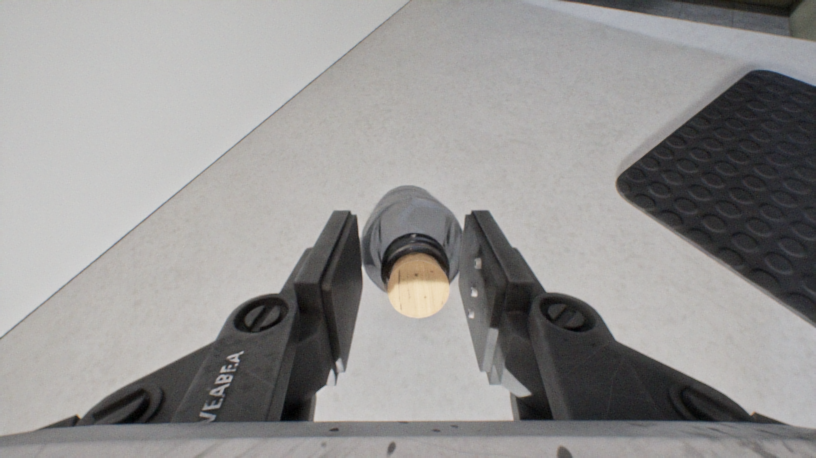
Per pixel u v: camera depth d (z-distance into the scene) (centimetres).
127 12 24.6
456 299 25.7
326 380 6.4
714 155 32.2
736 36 44.9
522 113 38.2
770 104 36.0
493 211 30.3
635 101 38.2
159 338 25.3
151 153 30.3
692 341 22.9
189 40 29.2
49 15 21.3
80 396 23.2
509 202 30.8
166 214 32.4
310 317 6.1
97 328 26.0
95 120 25.6
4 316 25.7
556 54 44.9
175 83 29.6
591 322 5.4
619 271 26.2
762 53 42.2
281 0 35.5
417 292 7.2
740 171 30.9
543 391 5.6
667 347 22.8
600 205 30.0
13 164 22.7
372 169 34.4
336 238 7.4
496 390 21.9
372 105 40.7
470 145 35.6
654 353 22.6
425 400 21.8
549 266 26.8
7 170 22.5
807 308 23.4
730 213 28.3
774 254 25.9
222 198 33.2
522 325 5.9
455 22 51.9
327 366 6.5
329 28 43.4
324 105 41.3
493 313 6.4
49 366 24.5
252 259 28.9
